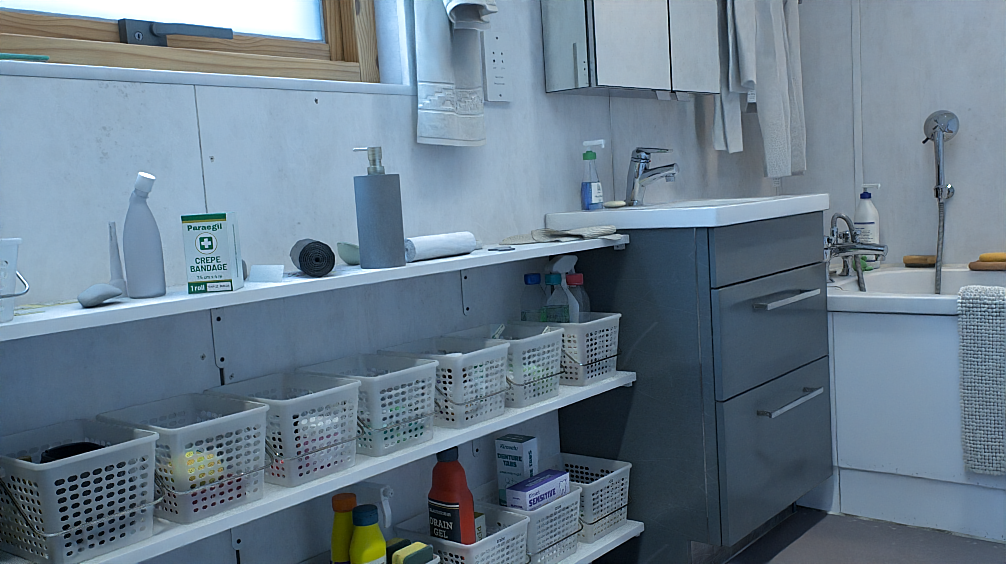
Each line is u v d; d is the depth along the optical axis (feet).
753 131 10.133
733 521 6.780
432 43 6.124
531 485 6.392
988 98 9.240
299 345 5.603
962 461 7.599
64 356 4.553
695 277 6.654
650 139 8.556
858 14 9.879
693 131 9.150
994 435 7.340
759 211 6.935
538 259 7.335
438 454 5.903
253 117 5.335
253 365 5.361
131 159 4.792
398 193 5.240
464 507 5.864
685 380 6.800
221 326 5.184
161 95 4.911
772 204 7.100
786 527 8.074
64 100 4.535
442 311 6.526
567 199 7.611
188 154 5.032
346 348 5.877
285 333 5.524
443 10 6.136
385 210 5.178
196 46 5.533
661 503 7.047
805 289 7.604
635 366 7.046
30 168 4.421
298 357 5.598
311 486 4.754
